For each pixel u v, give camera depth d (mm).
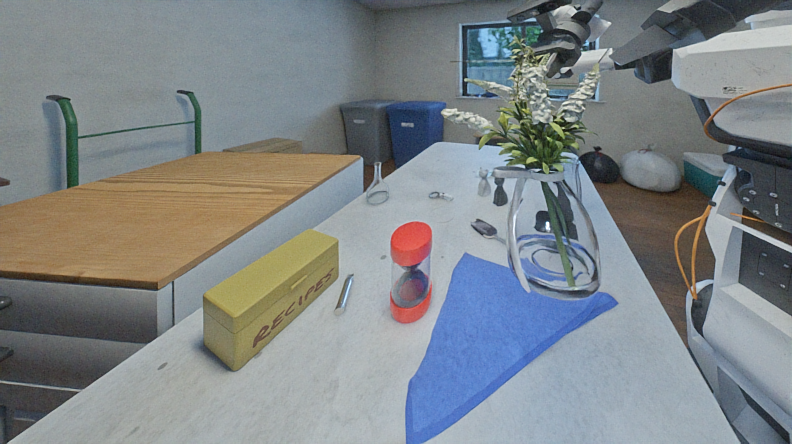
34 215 561
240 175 788
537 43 434
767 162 396
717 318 407
